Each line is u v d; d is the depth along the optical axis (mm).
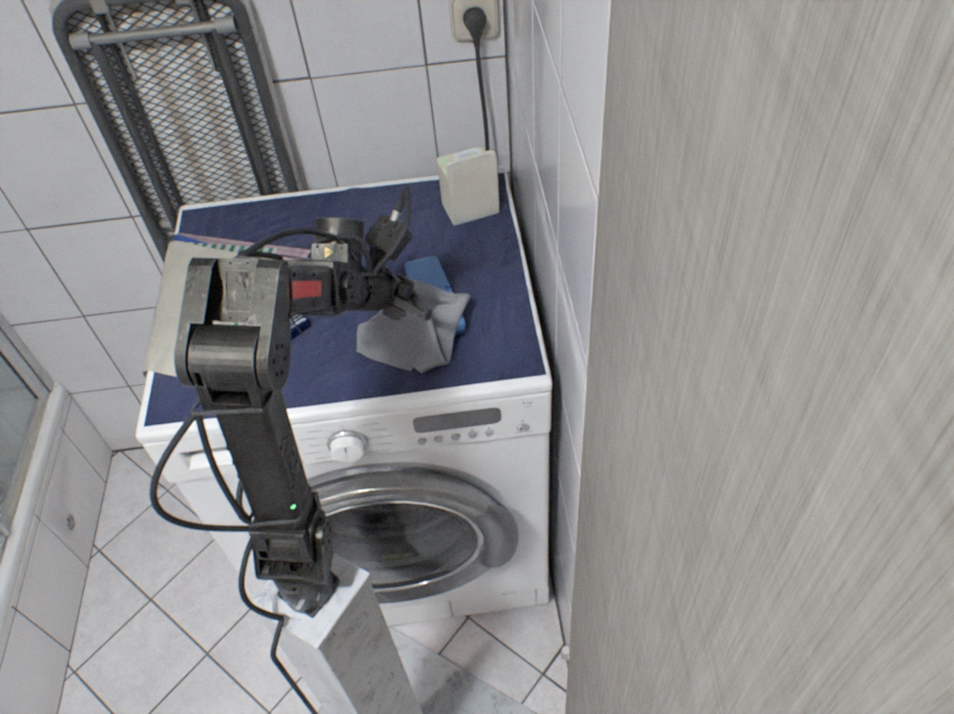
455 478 1367
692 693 415
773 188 246
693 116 332
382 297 1080
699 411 358
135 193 1468
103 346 1845
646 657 556
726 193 295
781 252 243
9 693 1558
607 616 773
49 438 1823
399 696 1261
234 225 1420
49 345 1820
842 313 204
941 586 166
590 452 818
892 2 169
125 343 1845
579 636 1136
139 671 1771
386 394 1164
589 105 753
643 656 569
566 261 1025
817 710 241
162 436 1145
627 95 475
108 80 1304
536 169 1214
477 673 1733
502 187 1450
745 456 295
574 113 836
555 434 1422
